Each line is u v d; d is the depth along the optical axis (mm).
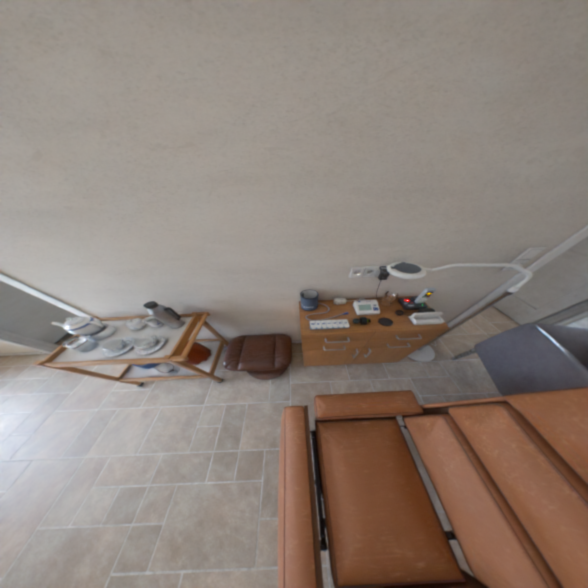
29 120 433
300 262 856
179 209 625
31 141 465
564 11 339
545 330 958
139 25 336
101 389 1430
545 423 416
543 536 390
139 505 934
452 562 514
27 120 433
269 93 411
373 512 578
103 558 811
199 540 840
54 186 552
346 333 918
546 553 391
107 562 802
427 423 692
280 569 526
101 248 749
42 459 1097
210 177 547
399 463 672
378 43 361
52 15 325
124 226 670
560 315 1537
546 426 415
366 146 498
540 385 869
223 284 971
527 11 338
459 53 375
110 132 456
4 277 855
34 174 524
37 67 370
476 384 1353
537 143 506
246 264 854
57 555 821
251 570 773
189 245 752
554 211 682
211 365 1298
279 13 331
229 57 369
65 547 838
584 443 360
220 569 778
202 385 1426
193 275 904
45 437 1187
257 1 321
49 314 1769
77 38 344
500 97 429
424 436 680
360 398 787
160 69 378
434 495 923
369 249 805
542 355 888
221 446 1115
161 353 940
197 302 1106
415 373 1439
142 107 422
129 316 1142
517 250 841
